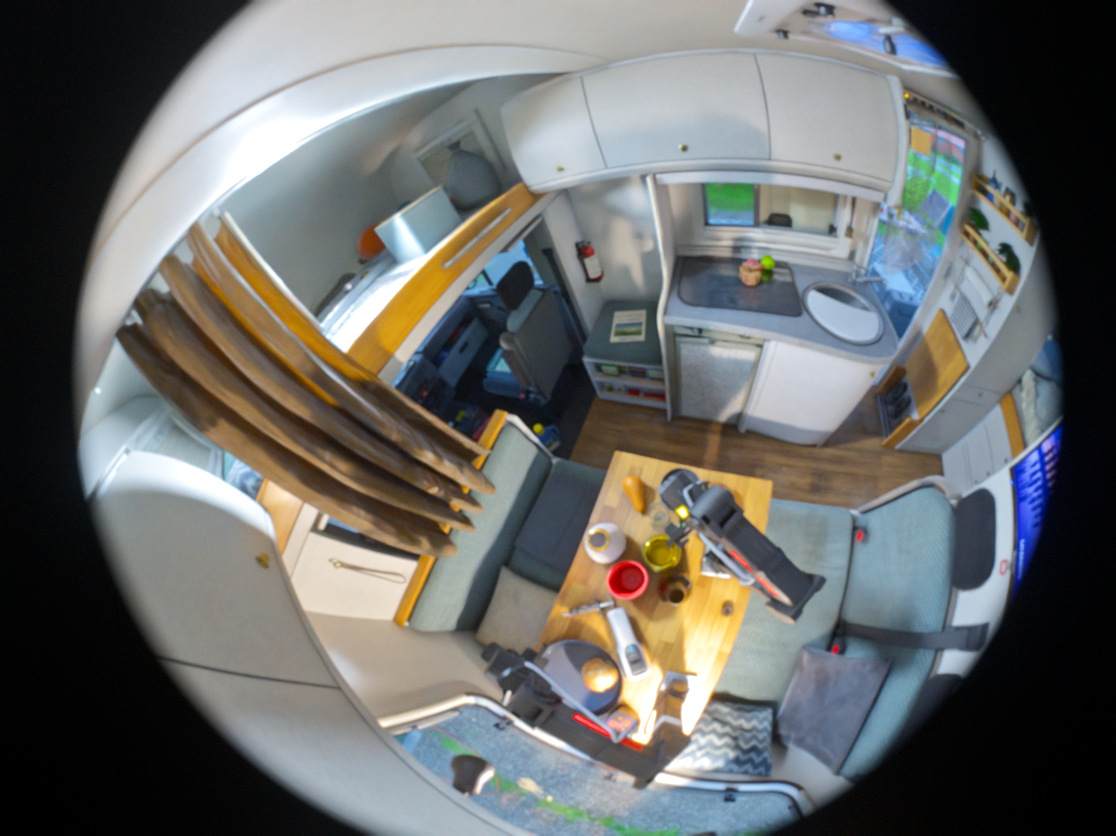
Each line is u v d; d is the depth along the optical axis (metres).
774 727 0.296
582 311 1.803
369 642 0.500
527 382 1.641
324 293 1.302
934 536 0.257
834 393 0.952
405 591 0.773
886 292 1.333
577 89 0.695
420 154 1.358
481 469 1.035
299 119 0.131
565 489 1.179
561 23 0.204
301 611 0.224
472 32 0.161
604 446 1.907
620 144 0.812
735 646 0.612
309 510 0.515
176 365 0.188
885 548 0.460
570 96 0.722
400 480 0.758
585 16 0.190
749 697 0.452
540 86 0.731
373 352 0.680
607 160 0.889
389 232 0.932
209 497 0.224
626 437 1.893
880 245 1.989
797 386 1.072
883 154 0.338
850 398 0.923
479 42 0.198
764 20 0.132
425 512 0.667
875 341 0.720
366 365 0.665
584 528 1.052
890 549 0.433
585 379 2.316
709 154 0.720
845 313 0.846
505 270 4.125
